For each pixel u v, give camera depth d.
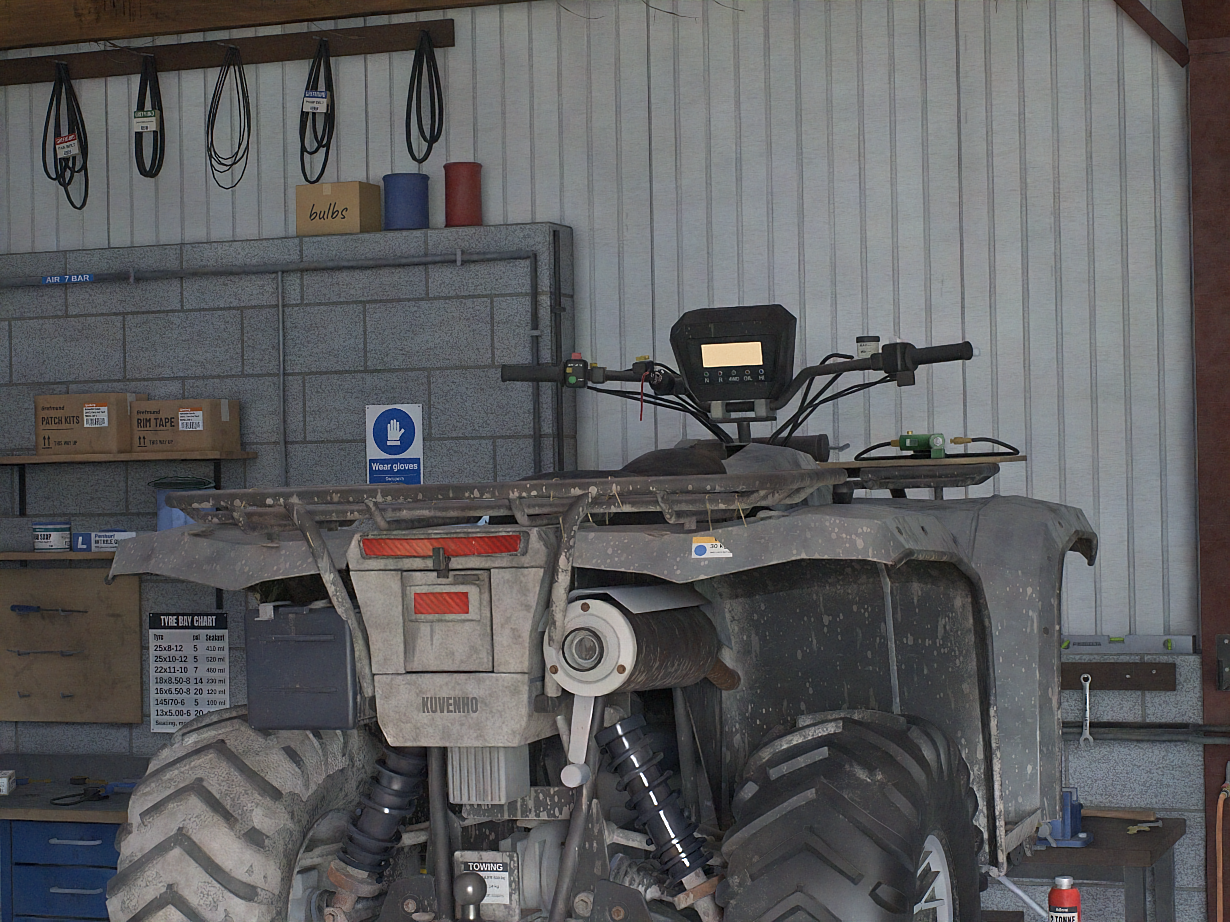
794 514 3.494
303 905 4.007
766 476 3.430
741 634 4.158
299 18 8.358
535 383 7.886
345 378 8.144
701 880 3.679
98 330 8.472
